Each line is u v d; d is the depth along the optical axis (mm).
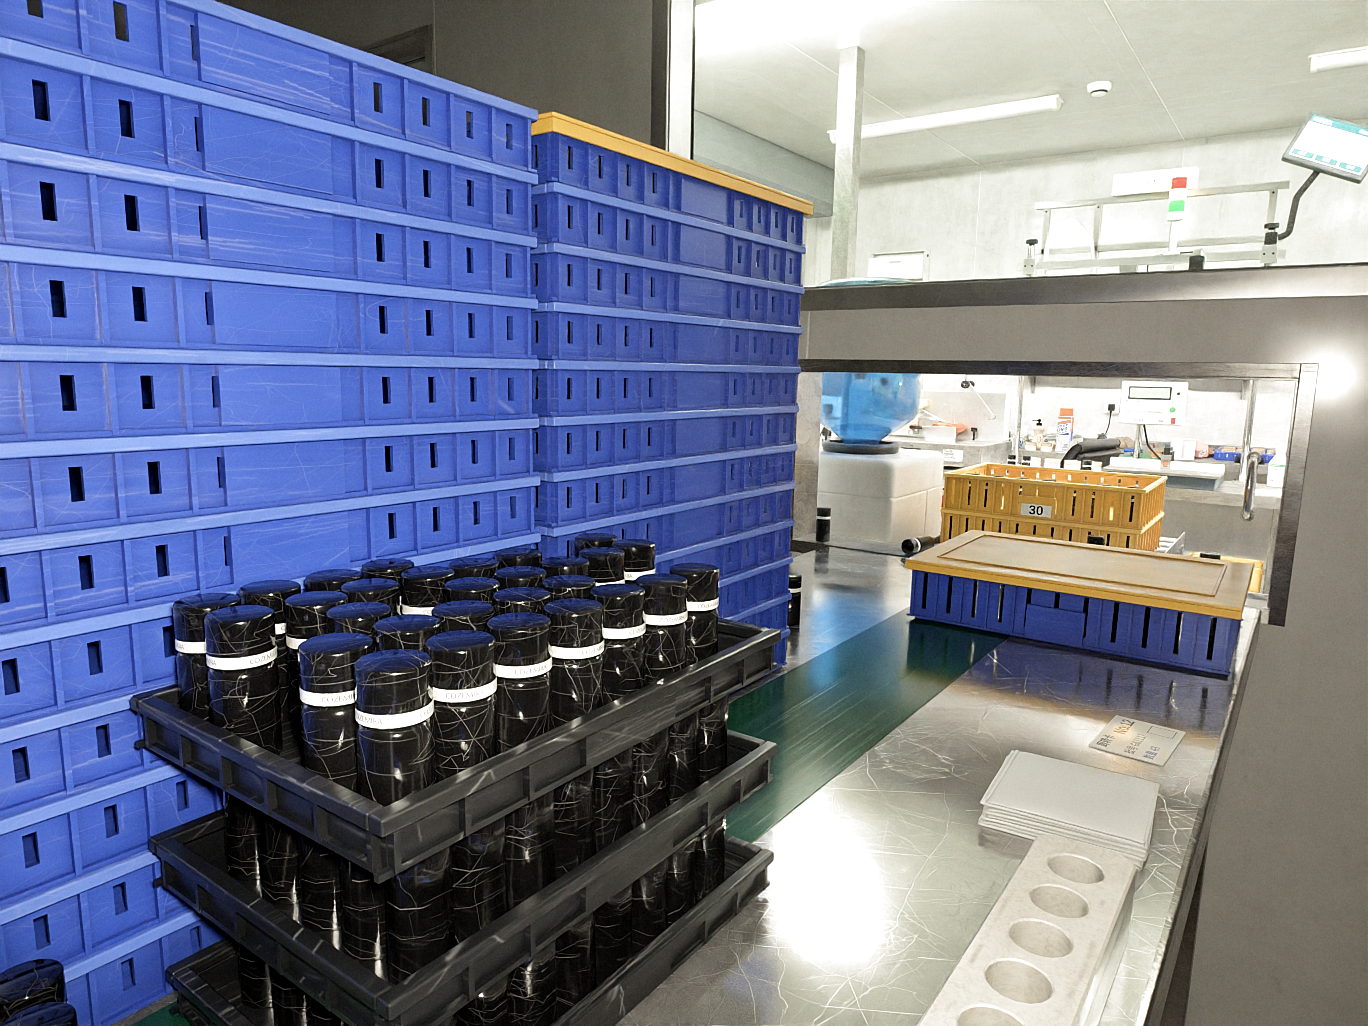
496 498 636
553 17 2066
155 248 440
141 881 465
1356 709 1308
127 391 437
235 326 473
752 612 959
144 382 702
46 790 425
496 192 608
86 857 442
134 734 455
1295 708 1354
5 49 377
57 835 431
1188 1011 1496
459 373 601
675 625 480
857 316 1705
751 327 896
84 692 434
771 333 941
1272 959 1412
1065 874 555
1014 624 1173
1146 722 892
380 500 554
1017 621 1170
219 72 449
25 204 395
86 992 448
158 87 426
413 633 382
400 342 561
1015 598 1165
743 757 549
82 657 432
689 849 532
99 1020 451
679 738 514
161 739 425
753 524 954
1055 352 1499
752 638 537
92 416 425
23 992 385
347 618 400
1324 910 1362
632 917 508
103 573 436
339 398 526
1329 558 1306
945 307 1601
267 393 490
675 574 496
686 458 828
